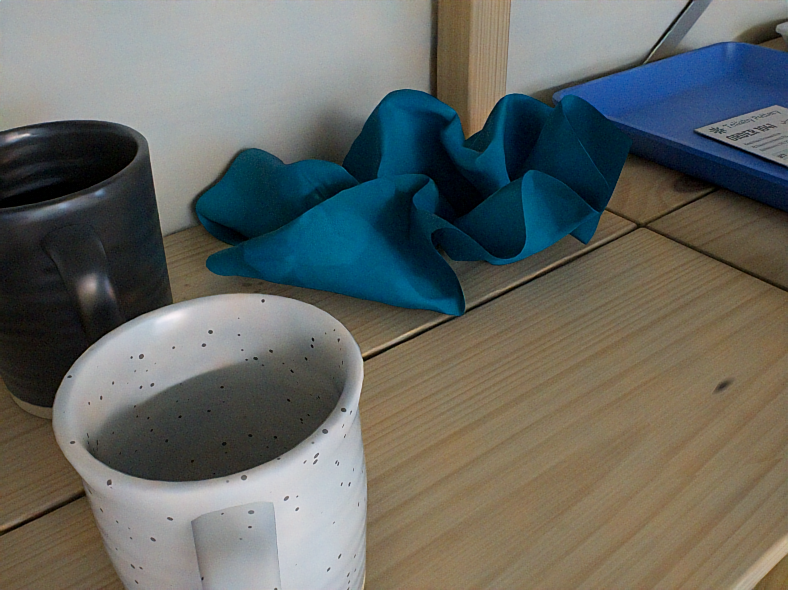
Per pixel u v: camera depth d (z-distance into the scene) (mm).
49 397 310
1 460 301
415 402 324
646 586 244
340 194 371
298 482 178
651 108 623
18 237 261
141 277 304
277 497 176
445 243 381
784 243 431
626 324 368
